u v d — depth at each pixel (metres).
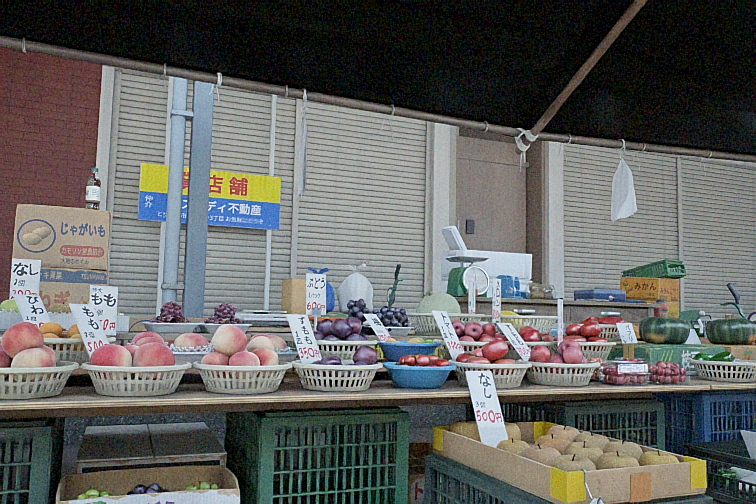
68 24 2.681
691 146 4.277
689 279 8.308
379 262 6.664
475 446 1.401
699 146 4.255
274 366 1.337
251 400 1.295
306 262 6.373
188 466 1.468
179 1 2.599
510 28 3.047
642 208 8.096
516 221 7.633
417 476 1.772
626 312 3.804
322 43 2.924
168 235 3.276
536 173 7.598
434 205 6.849
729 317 2.301
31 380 1.179
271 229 6.067
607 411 1.794
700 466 1.240
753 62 3.438
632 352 2.099
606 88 3.527
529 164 7.738
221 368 1.303
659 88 3.540
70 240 3.053
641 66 3.401
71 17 2.639
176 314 1.813
